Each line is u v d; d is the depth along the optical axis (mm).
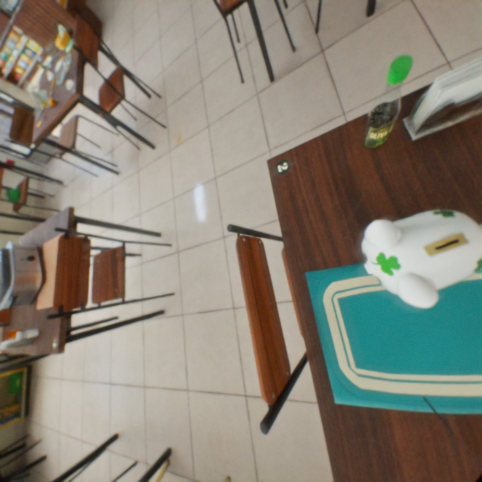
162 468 1372
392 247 302
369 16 1203
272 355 481
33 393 2546
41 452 2268
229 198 1513
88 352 2095
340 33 1281
